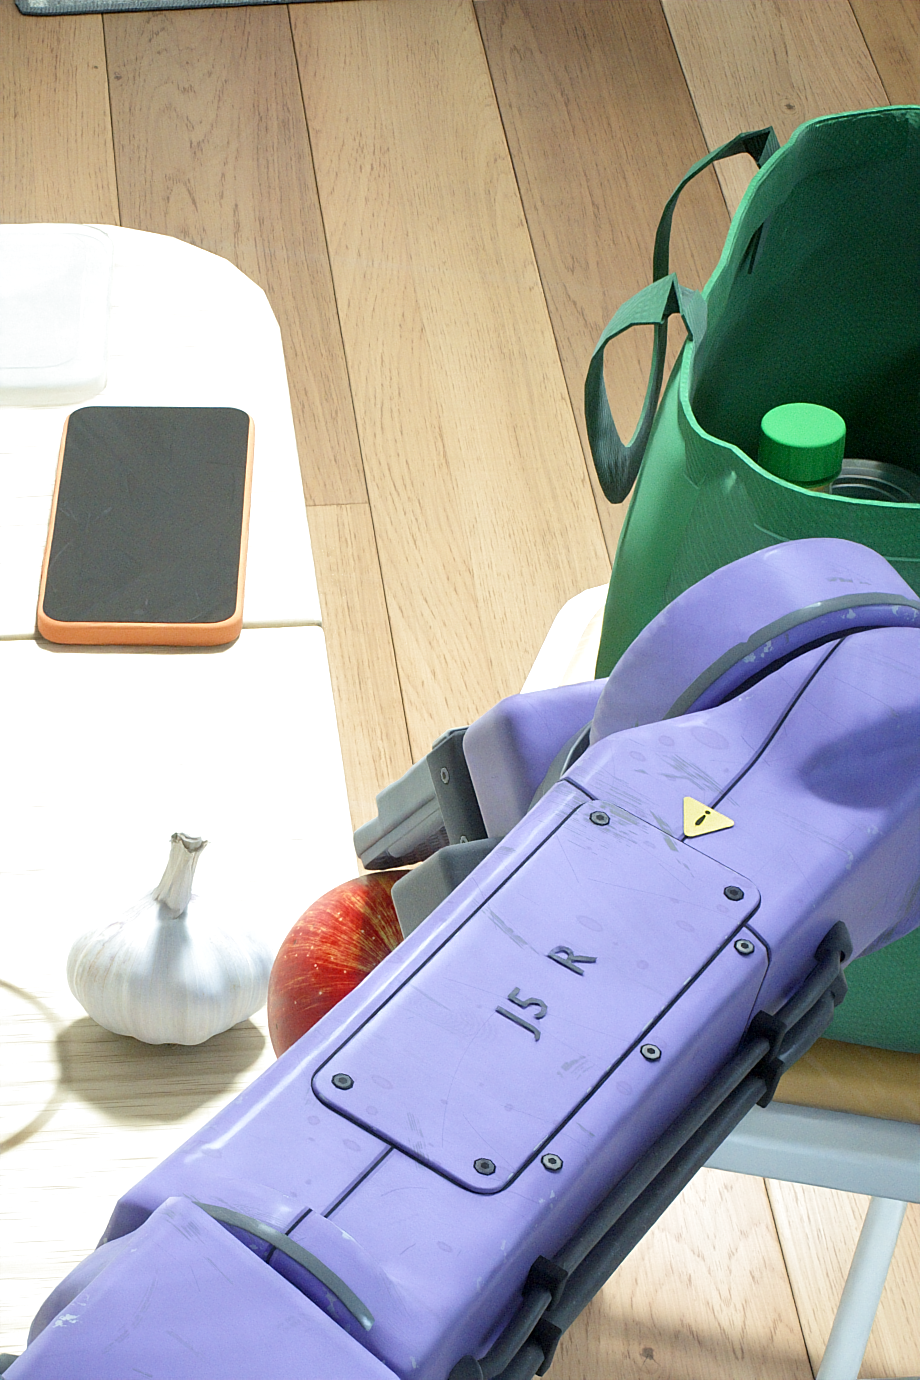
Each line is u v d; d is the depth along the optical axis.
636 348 2.975
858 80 3.301
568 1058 0.740
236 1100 0.721
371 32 3.386
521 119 3.260
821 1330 2.164
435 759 0.967
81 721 1.340
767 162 1.609
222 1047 1.207
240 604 1.377
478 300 3.034
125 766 1.319
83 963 1.187
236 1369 0.656
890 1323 2.168
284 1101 0.721
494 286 3.050
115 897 1.265
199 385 1.510
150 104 3.291
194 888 1.197
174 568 1.394
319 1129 0.717
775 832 0.795
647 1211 0.766
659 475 1.519
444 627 2.695
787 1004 0.795
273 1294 0.672
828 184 1.698
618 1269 2.204
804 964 0.803
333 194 3.168
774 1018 0.789
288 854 1.281
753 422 1.778
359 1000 0.744
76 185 3.186
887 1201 1.938
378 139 3.238
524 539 2.777
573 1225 0.742
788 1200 2.245
